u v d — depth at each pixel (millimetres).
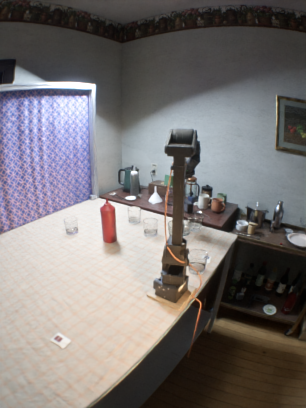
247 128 1600
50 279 863
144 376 1023
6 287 769
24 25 1014
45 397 363
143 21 1696
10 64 1080
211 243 1168
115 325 661
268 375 1069
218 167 1853
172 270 812
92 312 711
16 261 958
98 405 802
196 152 1080
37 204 1423
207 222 1492
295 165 1462
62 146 1493
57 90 1312
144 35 1760
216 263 995
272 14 1043
